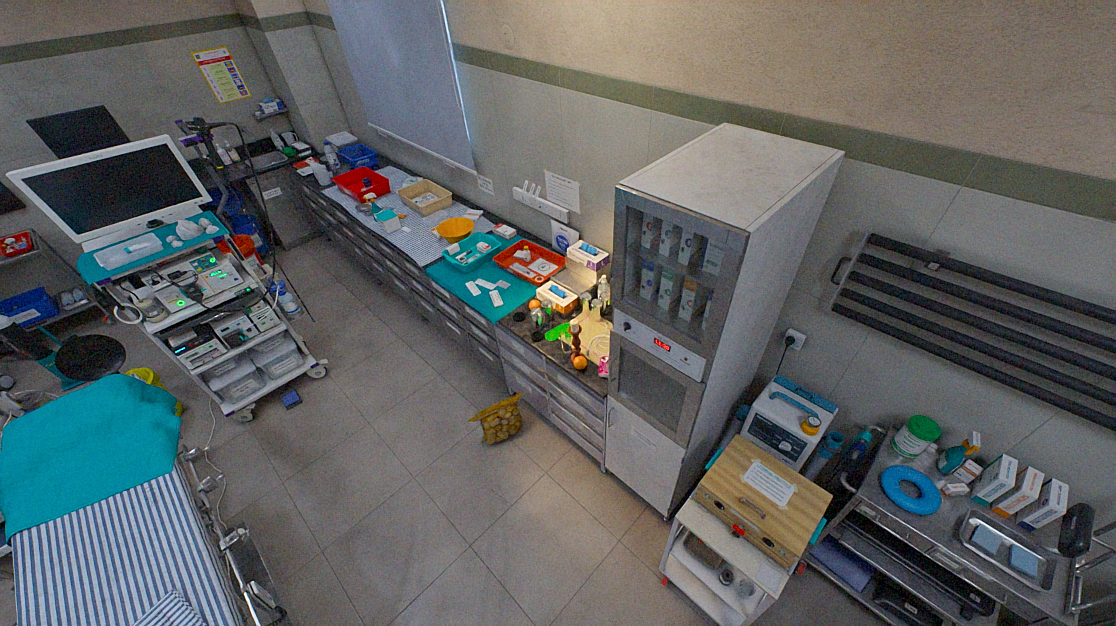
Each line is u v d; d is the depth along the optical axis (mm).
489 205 3460
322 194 3854
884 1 1283
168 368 3546
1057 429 1543
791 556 1542
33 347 3201
